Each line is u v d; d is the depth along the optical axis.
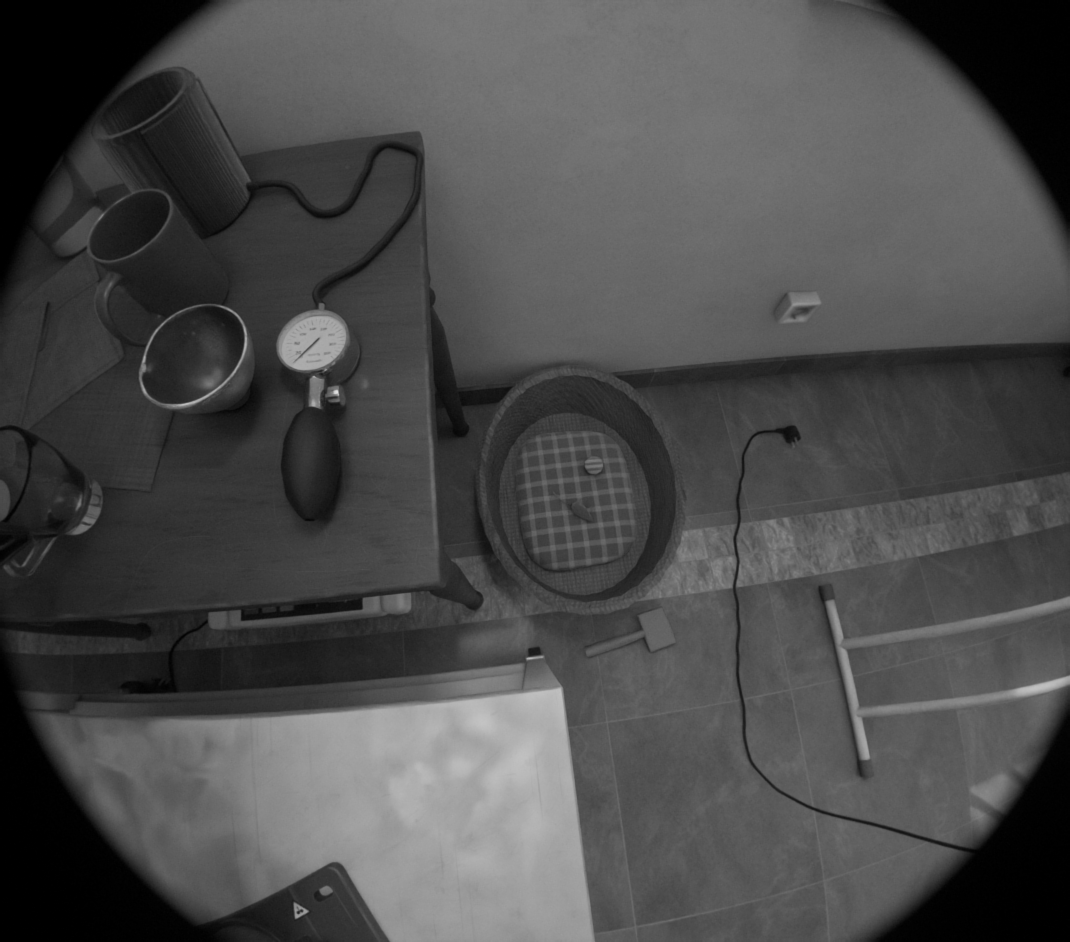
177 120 0.366
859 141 0.620
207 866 0.292
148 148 0.368
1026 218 0.762
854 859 0.897
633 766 0.960
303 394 0.416
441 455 1.167
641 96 0.546
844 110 0.573
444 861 0.303
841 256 0.856
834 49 0.492
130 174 0.386
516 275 0.819
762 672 1.025
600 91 0.536
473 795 0.317
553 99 0.540
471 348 1.003
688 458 1.181
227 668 0.996
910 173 0.676
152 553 0.368
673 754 0.969
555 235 0.746
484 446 1.005
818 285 0.935
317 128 0.529
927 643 1.047
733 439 1.200
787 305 0.950
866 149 0.634
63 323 0.435
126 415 0.404
